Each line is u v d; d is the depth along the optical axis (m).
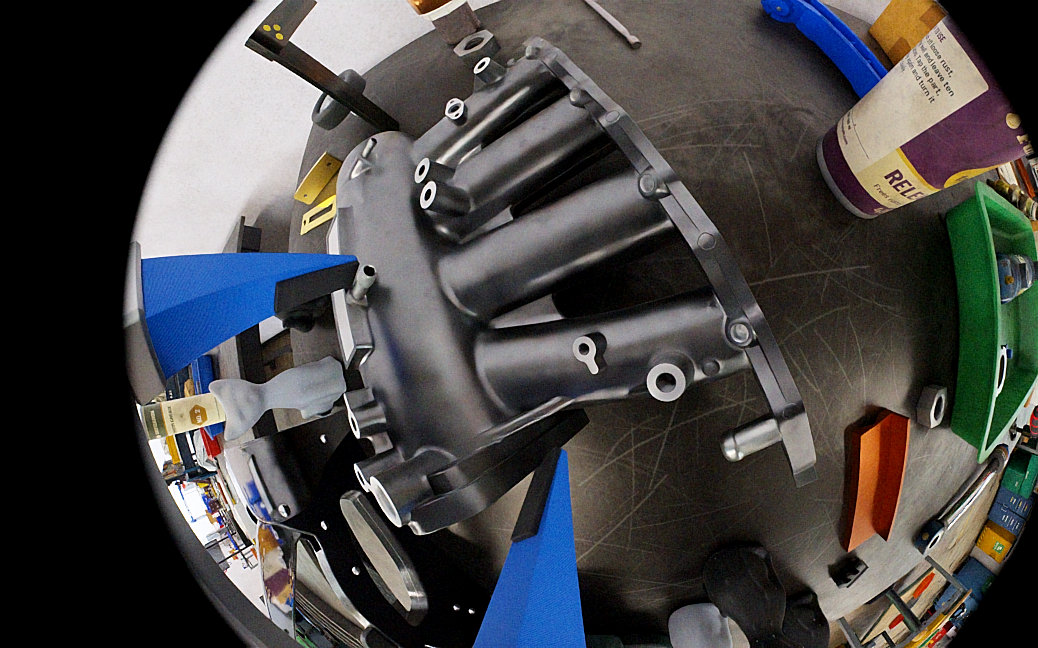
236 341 0.206
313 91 0.152
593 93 0.082
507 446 0.077
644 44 0.129
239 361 0.209
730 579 0.109
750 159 0.128
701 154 0.131
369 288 0.075
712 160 0.130
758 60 0.121
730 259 0.070
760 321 0.069
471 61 0.135
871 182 0.089
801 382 0.130
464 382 0.079
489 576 0.157
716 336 0.078
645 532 0.142
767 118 0.124
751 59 0.121
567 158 0.099
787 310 0.130
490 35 0.123
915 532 0.113
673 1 0.123
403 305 0.077
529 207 0.142
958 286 0.101
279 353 1.111
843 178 0.107
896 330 0.120
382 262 0.077
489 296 0.091
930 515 0.110
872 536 0.122
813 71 0.115
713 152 0.130
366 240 0.078
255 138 0.137
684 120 0.131
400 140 0.094
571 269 0.092
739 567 0.114
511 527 0.151
